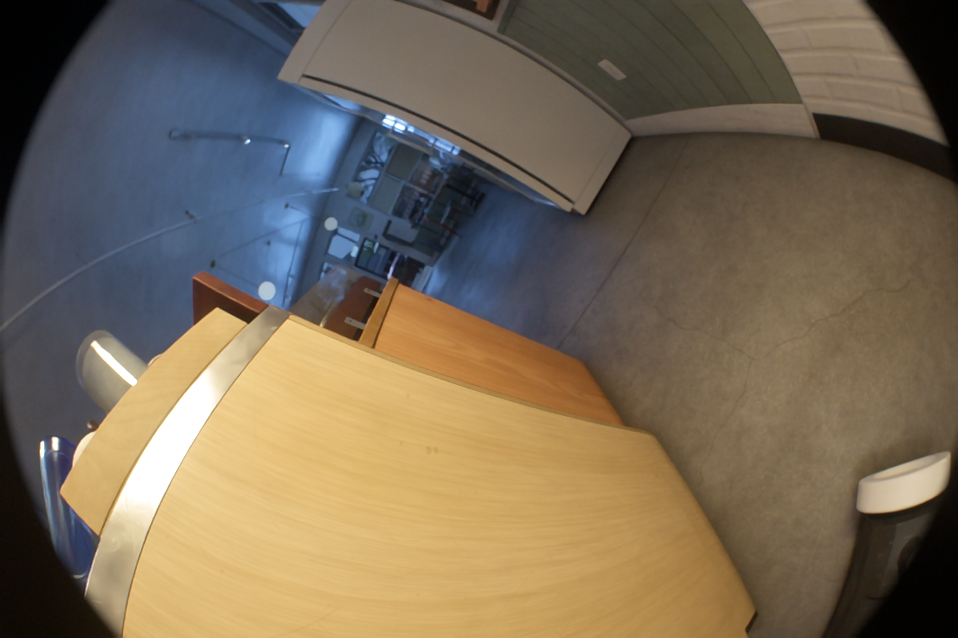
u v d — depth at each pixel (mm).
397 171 6428
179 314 2182
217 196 2232
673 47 447
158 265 1569
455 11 745
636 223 1016
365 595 125
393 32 803
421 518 215
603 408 764
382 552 166
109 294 887
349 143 5713
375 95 957
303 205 5102
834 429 206
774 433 336
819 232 320
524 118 1105
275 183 3532
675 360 666
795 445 278
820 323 302
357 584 130
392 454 265
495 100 1049
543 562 217
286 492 164
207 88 1116
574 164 1237
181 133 1144
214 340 240
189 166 1500
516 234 2332
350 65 852
